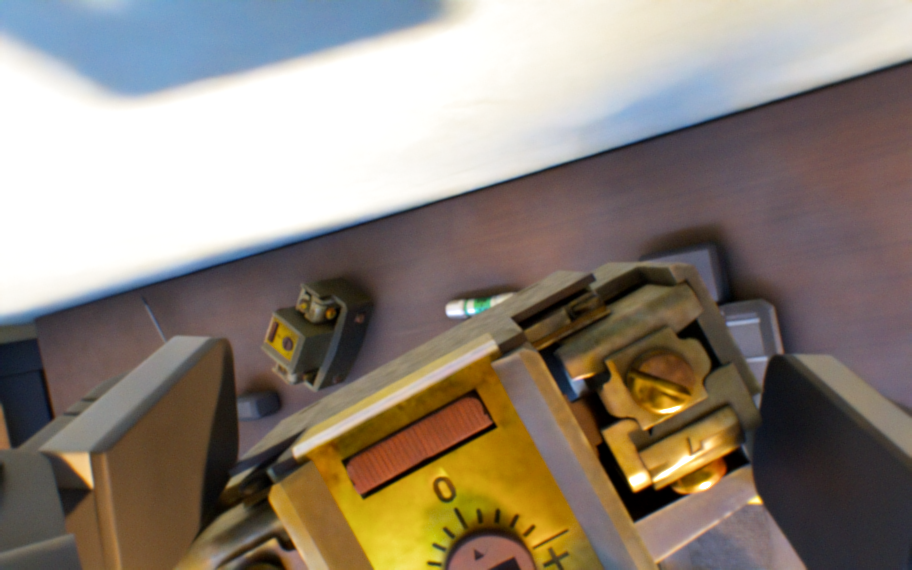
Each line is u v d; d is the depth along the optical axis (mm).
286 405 633
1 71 155
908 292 360
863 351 374
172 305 707
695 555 413
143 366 93
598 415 104
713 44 248
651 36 224
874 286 367
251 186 332
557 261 465
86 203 299
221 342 103
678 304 94
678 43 238
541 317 105
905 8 255
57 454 72
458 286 512
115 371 780
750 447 109
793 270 388
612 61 243
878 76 355
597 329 96
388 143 298
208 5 143
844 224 371
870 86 357
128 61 162
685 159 412
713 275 392
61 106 182
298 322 536
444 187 458
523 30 194
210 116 215
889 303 365
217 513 114
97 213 324
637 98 310
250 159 279
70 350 827
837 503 83
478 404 81
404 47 189
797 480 94
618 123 360
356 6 157
